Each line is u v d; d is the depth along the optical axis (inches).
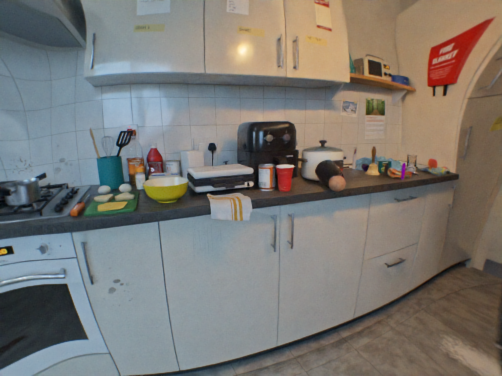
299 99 65.31
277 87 62.66
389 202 52.73
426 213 58.85
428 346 49.57
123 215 34.42
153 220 35.88
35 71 44.22
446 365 46.73
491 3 56.30
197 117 58.02
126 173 55.73
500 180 70.09
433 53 60.75
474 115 58.99
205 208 38.01
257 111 62.36
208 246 41.22
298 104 65.53
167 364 43.84
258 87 61.10
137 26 39.00
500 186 70.92
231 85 58.91
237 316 46.25
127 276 37.93
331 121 69.92
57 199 42.01
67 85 47.19
